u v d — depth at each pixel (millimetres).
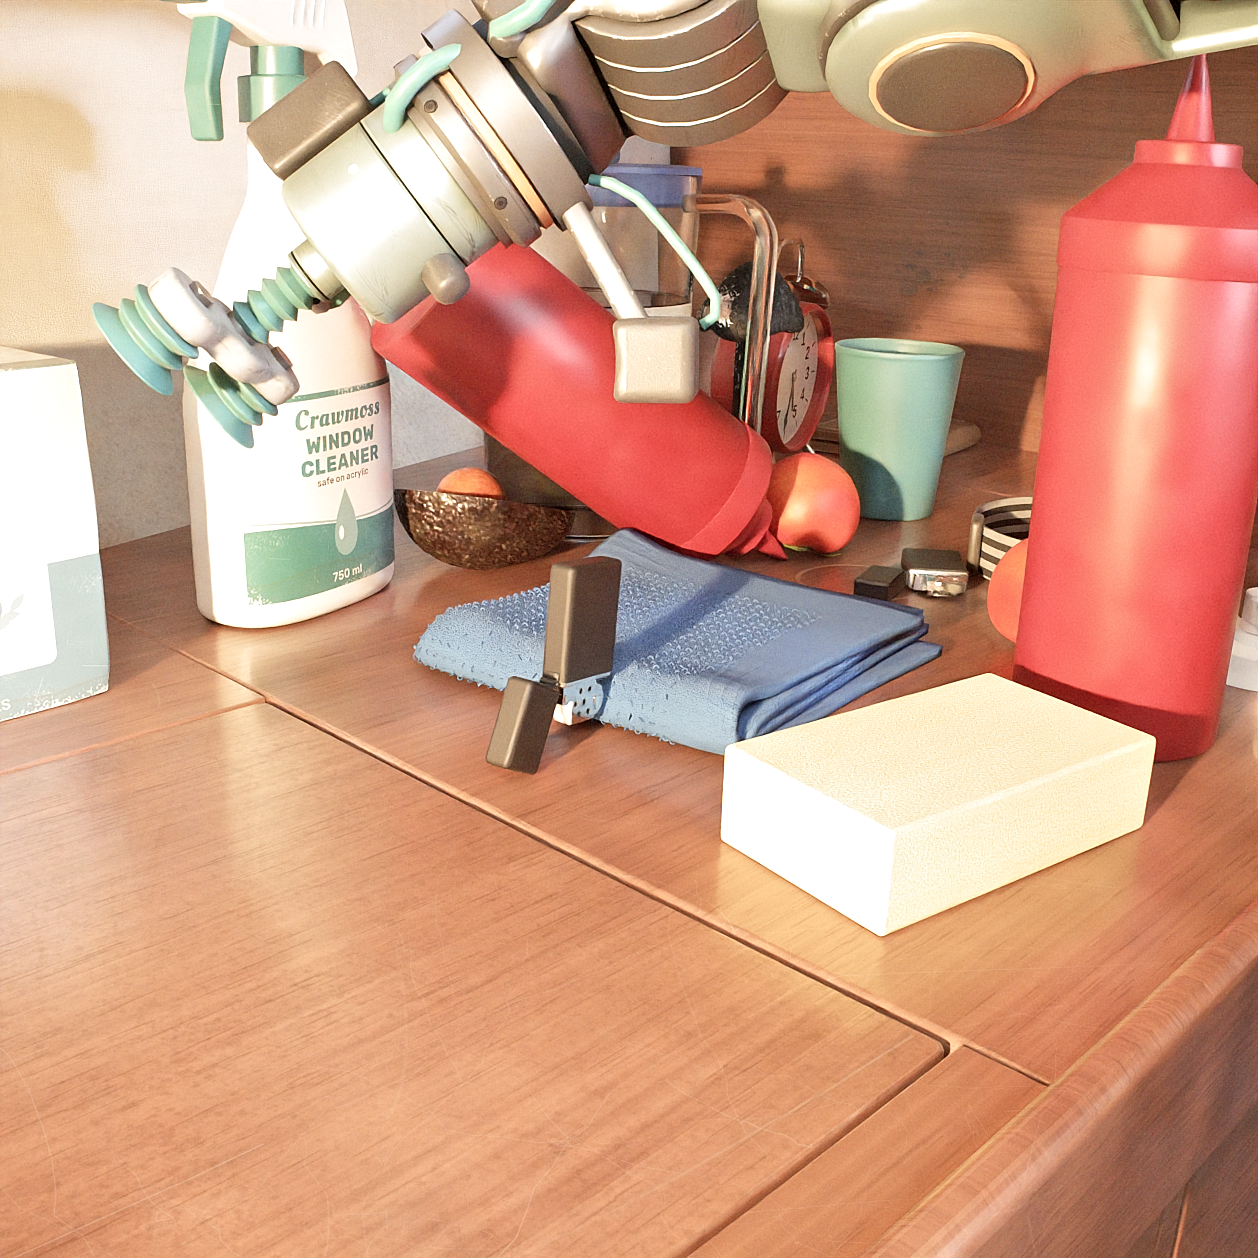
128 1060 313
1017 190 1004
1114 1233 302
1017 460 1008
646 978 354
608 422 621
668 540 668
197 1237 262
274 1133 292
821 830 387
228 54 775
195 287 393
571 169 391
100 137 707
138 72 723
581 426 618
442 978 351
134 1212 268
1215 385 449
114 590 647
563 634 468
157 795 444
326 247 391
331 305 430
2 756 468
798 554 744
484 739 496
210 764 468
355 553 626
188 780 455
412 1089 308
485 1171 284
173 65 742
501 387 601
